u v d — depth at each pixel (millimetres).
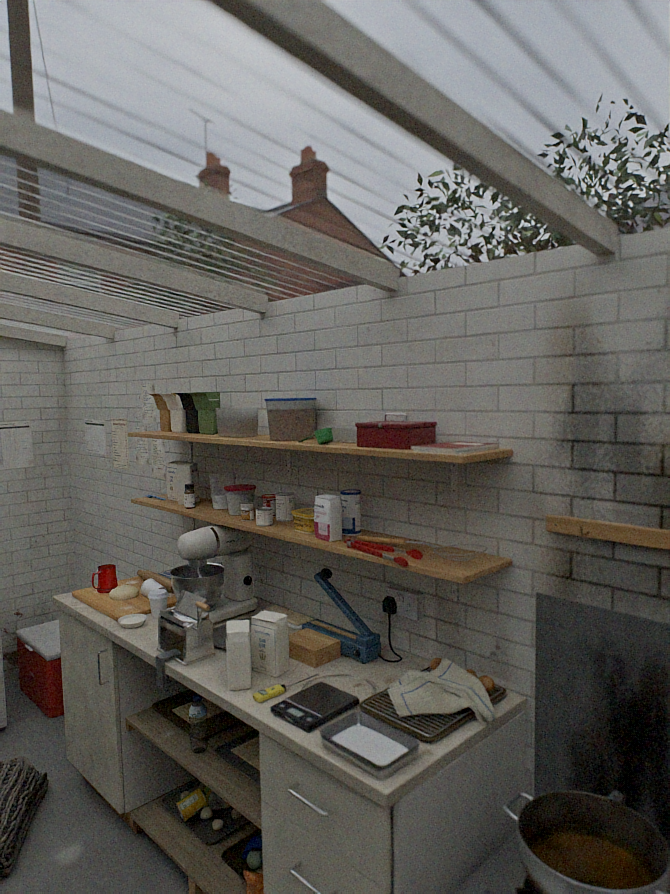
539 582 1764
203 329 2899
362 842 1487
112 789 2538
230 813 2502
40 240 1940
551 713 1751
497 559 1810
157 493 3329
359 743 1562
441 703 1720
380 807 1435
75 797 2808
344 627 2356
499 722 1713
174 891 2265
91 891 2272
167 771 2637
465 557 1838
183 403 2816
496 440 1830
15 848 2407
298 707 1733
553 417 1699
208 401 2660
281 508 2398
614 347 1569
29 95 6529
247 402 2694
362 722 1663
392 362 2094
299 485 2485
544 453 1725
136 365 3396
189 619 2112
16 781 2654
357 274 1921
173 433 2825
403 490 2099
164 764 2626
